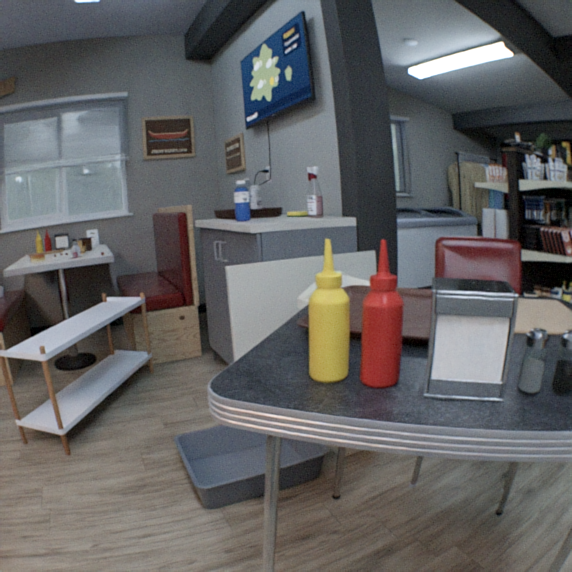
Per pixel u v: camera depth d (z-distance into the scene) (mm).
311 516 1226
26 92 3017
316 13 1818
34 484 1415
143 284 3082
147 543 1135
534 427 374
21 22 2422
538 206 2234
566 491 974
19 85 2977
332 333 568
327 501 1294
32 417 1762
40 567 972
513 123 3727
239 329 1721
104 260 2509
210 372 2544
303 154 2276
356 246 1916
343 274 1677
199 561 1055
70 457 1634
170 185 3639
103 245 3408
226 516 1266
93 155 3293
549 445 356
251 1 2271
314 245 1837
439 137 4598
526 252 2348
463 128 4526
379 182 1888
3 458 1579
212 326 2600
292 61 2045
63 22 2639
